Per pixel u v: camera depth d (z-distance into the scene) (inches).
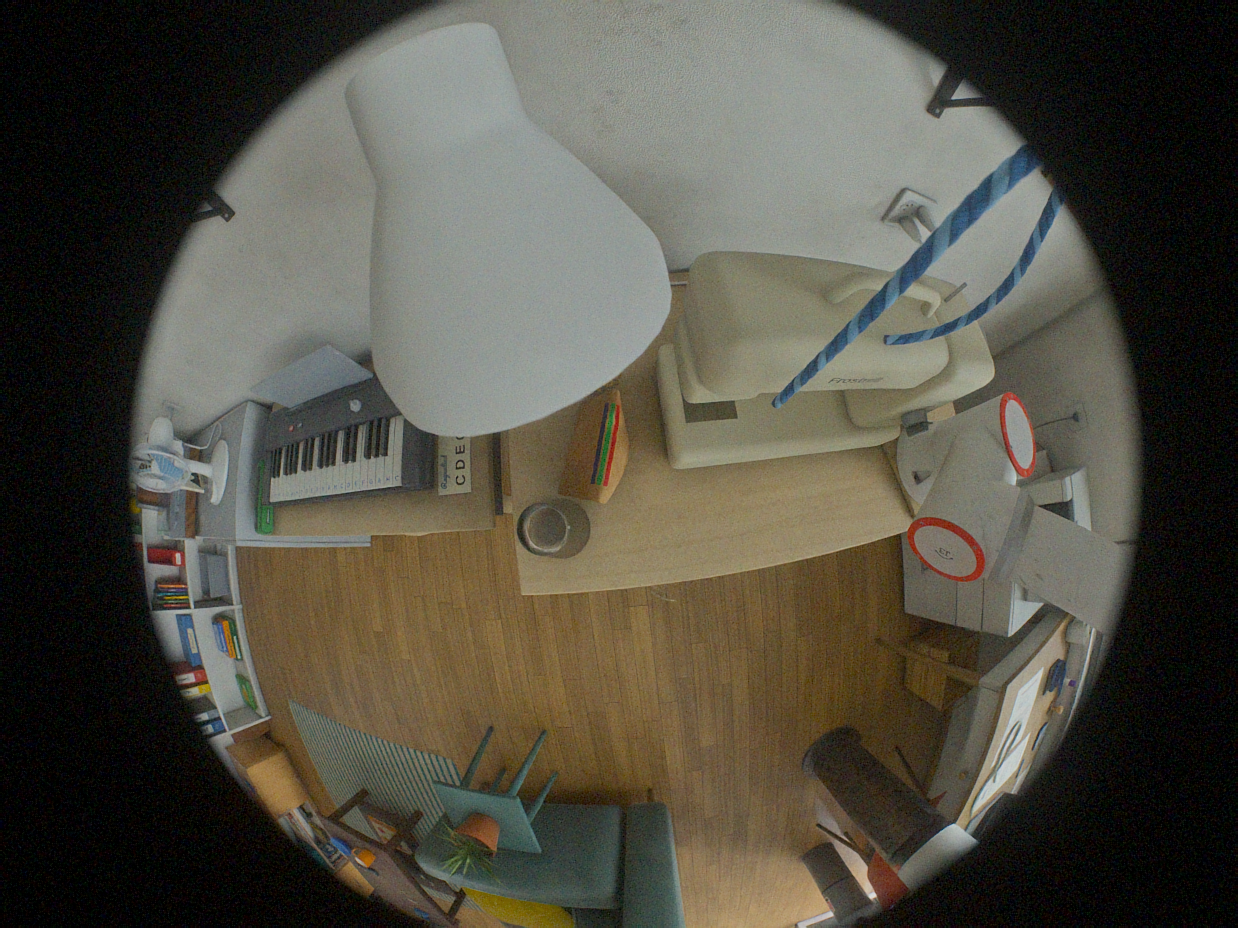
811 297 8.05
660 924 10.35
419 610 43.48
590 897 15.06
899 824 14.59
